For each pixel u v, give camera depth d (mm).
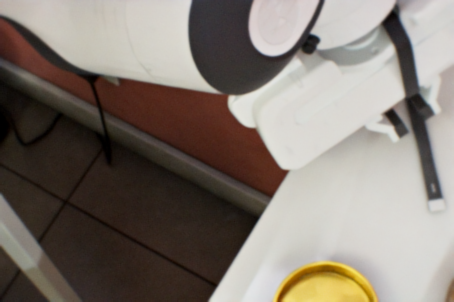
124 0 541
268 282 748
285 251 757
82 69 615
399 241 753
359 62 671
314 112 702
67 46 589
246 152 1505
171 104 1503
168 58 535
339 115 708
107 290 1673
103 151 1776
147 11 530
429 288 737
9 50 1708
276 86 684
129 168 1759
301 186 777
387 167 778
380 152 783
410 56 678
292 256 755
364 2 615
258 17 522
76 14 569
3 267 1702
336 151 786
